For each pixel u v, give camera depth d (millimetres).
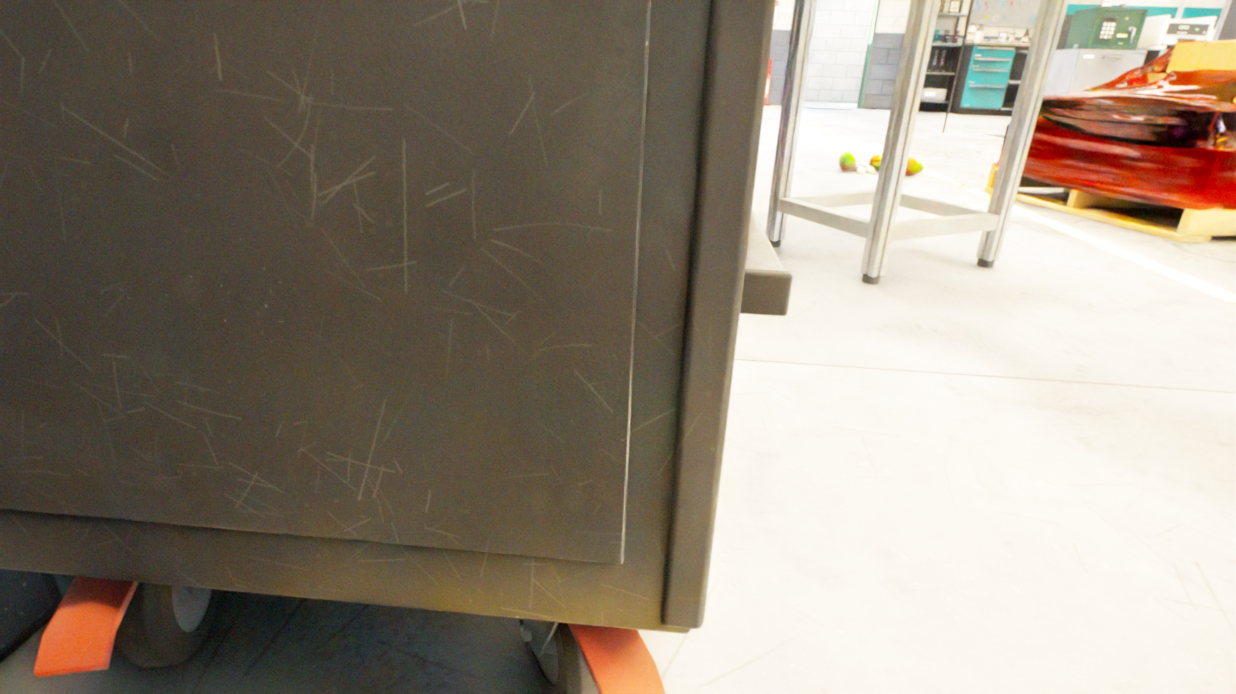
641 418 317
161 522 367
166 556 381
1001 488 793
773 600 612
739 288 282
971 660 557
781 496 763
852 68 11027
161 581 389
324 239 292
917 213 2371
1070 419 961
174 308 313
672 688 522
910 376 1080
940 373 1100
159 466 351
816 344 1194
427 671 529
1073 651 569
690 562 341
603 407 313
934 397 1012
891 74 9312
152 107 276
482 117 266
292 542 368
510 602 370
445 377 314
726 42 244
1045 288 1565
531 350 305
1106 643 578
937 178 3212
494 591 368
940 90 9002
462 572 365
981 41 9033
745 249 276
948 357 1159
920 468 827
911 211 2402
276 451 340
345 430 331
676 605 353
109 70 272
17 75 276
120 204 295
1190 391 1063
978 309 1406
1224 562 682
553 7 248
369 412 326
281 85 268
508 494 338
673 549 339
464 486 338
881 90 9406
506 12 250
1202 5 5433
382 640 555
